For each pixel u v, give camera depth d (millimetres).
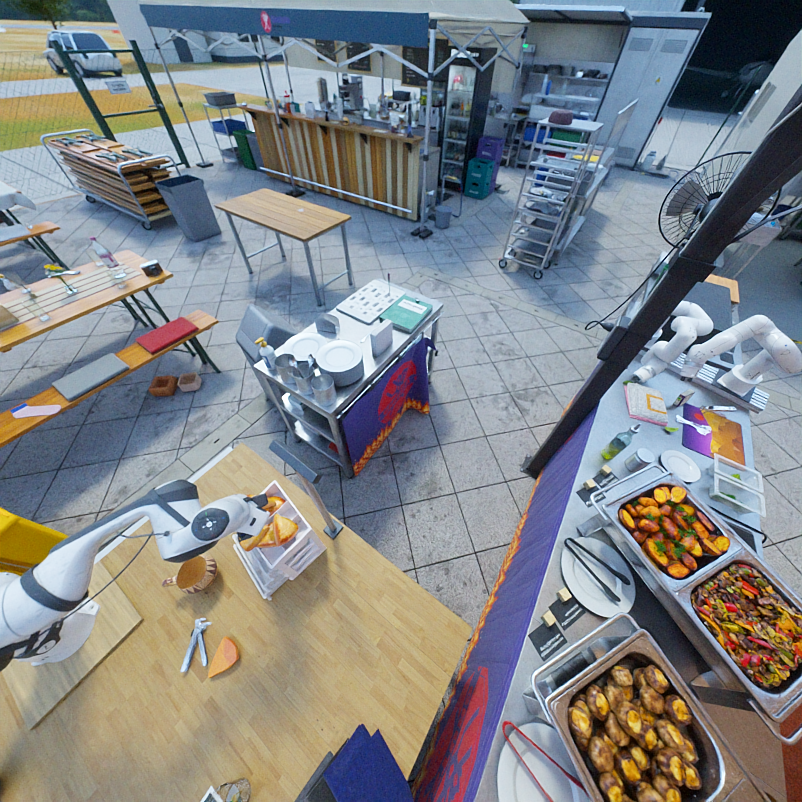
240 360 2959
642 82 6627
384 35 3483
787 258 4732
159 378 2682
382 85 6370
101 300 2233
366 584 1144
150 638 1026
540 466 2201
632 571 1110
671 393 1674
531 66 7913
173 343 2393
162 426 2458
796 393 2909
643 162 7579
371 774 837
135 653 1001
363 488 2182
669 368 1791
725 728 864
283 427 2488
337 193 5649
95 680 957
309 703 940
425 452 2382
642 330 1261
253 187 6003
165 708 924
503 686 931
